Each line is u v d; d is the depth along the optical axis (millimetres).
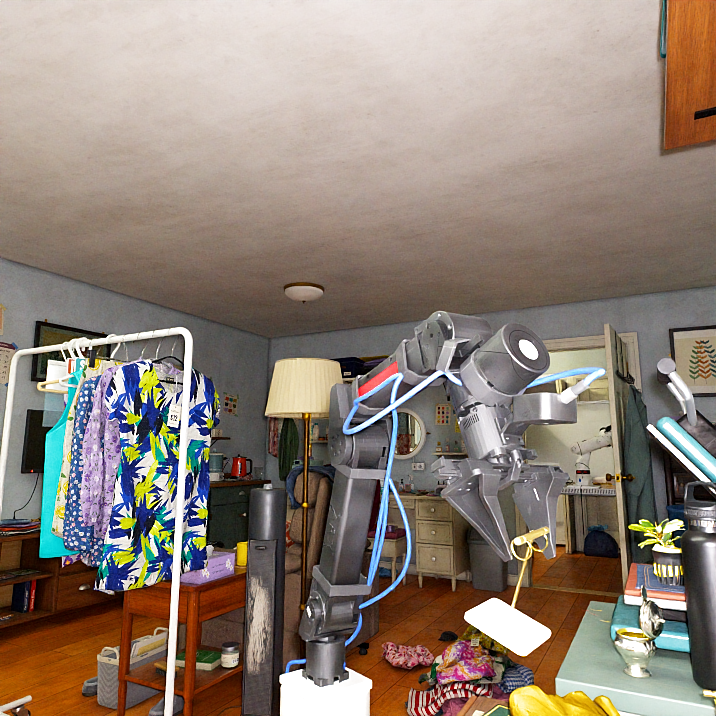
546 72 1941
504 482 555
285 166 2581
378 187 2782
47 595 3537
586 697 687
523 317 5060
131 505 1714
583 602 4213
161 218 3156
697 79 990
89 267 3991
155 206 3003
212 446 5460
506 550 506
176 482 1881
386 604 4141
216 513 4790
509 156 2489
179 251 3670
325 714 781
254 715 1951
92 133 2319
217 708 2443
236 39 1791
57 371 2149
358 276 4176
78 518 1720
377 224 3230
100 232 3358
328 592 810
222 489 4867
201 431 2004
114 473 1757
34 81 1996
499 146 2408
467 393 590
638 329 4593
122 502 1688
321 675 825
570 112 2168
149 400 1816
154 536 1798
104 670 2468
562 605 4128
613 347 4045
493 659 2451
